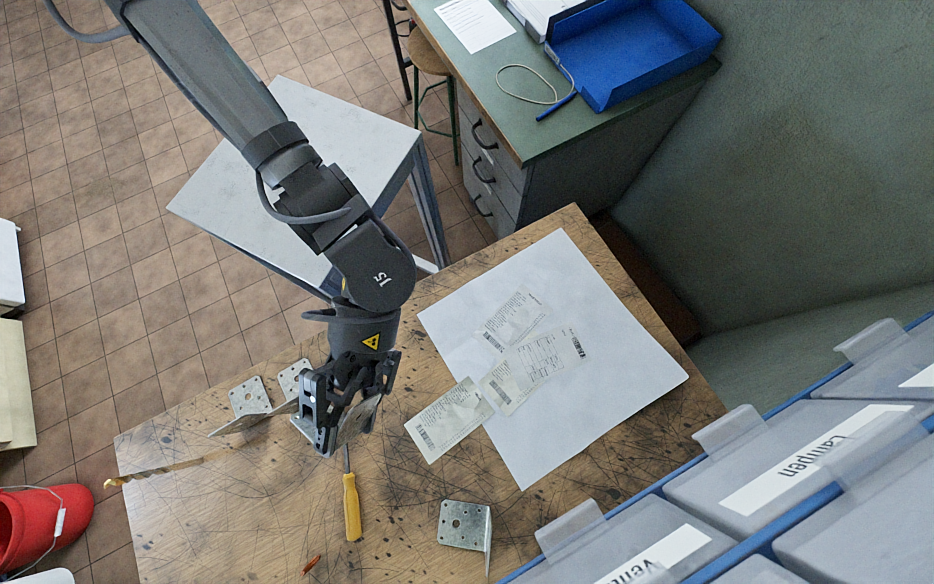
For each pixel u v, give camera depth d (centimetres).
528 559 44.3
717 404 48.7
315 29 201.7
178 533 47.0
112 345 149.9
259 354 145.7
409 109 180.9
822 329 75.3
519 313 53.8
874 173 69.1
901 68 59.5
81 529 126.9
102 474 134.4
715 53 85.1
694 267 125.5
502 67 87.3
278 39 200.7
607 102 79.5
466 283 55.8
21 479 135.3
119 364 147.2
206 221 59.7
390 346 35.5
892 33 58.6
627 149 103.5
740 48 79.8
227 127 27.1
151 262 161.1
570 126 80.9
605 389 49.8
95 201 172.8
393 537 45.7
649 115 91.2
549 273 55.6
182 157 178.5
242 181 61.8
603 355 51.3
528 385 50.2
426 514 46.3
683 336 131.5
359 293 27.2
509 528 45.4
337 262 26.1
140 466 49.8
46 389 145.5
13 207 174.0
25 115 192.2
